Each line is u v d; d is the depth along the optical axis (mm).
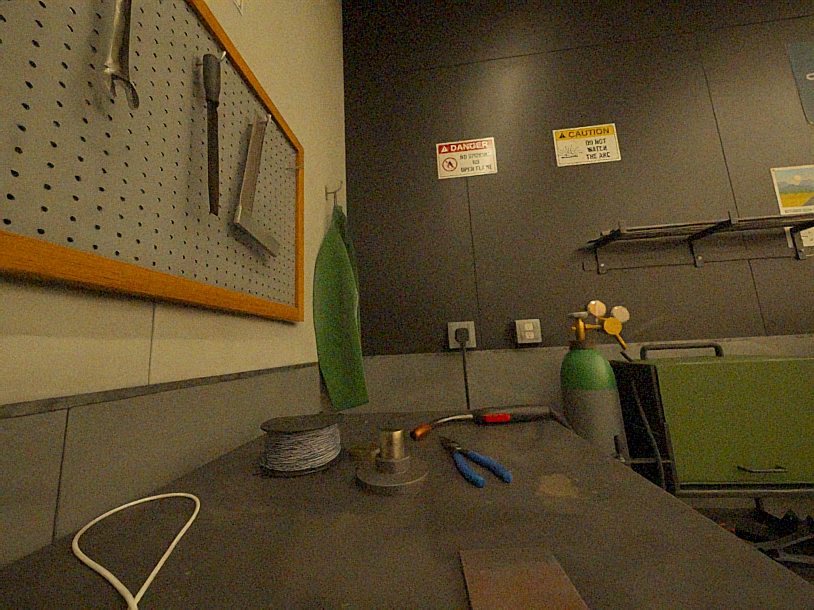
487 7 1681
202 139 553
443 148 1579
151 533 309
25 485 306
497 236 1481
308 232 1067
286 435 450
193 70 541
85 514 356
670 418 898
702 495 826
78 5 364
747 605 193
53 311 338
